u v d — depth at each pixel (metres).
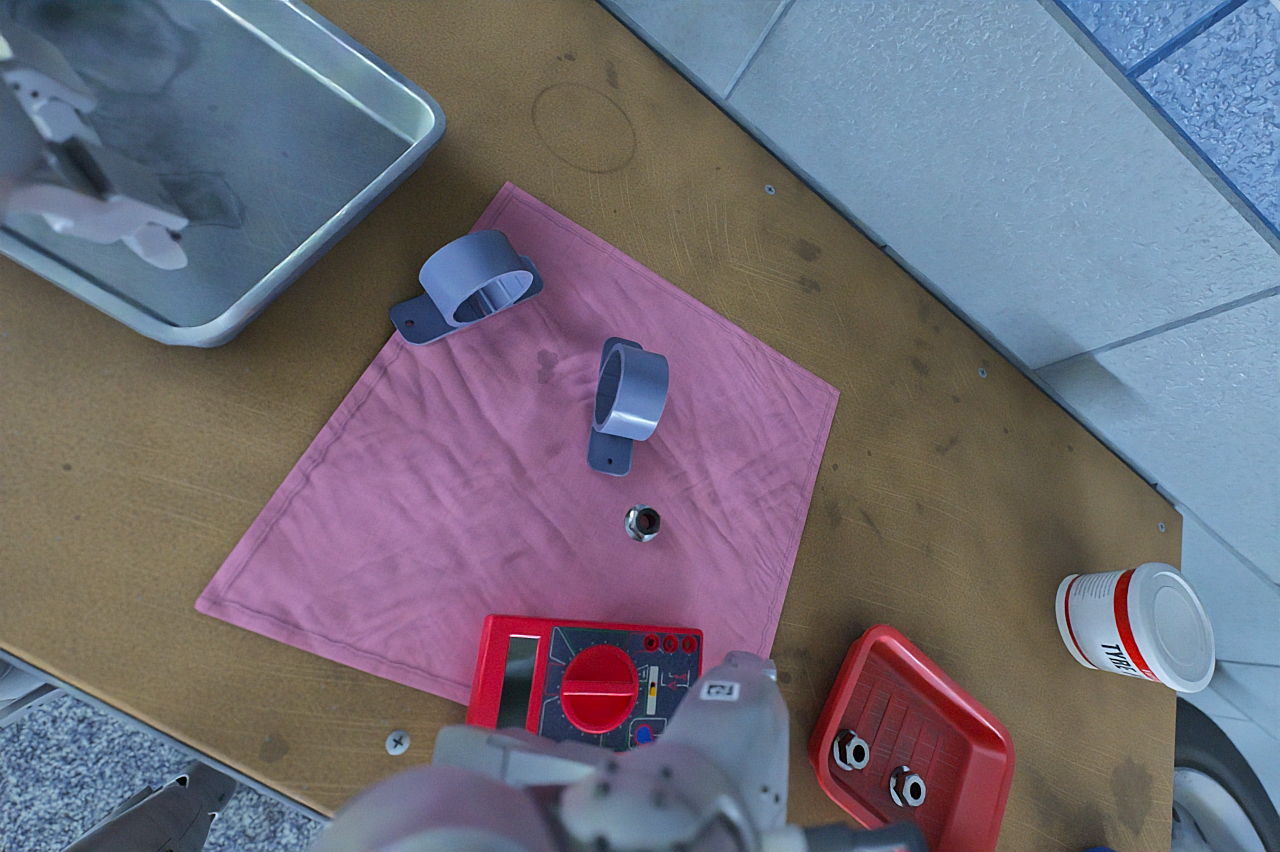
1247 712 0.943
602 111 0.475
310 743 0.277
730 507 0.410
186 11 0.354
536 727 0.296
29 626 0.250
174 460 0.288
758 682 0.228
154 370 0.296
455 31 0.438
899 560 0.463
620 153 0.469
